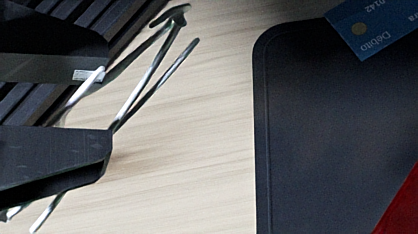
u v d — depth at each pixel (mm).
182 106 804
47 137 488
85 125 816
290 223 726
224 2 847
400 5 798
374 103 760
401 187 609
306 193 735
